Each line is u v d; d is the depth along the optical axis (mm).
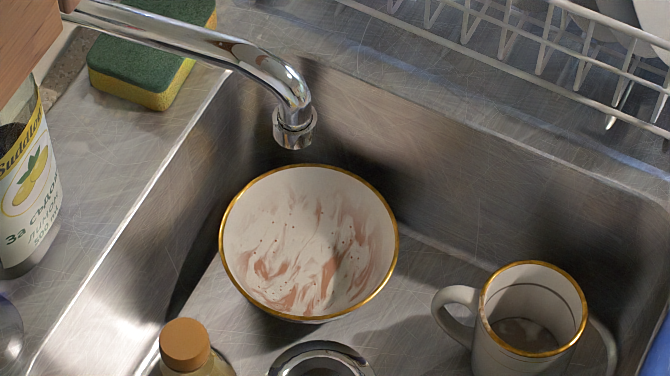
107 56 1079
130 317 1116
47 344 1001
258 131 1195
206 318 1187
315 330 1183
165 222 1111
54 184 998
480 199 1157
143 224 1074
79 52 1124
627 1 1018
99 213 1048
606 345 1181
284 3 1157
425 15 1092
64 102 1095
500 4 1132
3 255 983
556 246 1156
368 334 1182
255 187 1181
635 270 1121
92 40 1130
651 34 989
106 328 1082
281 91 812
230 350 1173
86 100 1098
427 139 1132
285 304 1184
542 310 1162
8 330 991
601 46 1112
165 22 830
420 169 1164
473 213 1175
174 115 1092
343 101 1146
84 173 1065
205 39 818
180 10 1103
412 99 1107
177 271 1169
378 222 1181
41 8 414
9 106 1089
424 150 1144
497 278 1111
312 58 1125
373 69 1118
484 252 1208
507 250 1190
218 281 1205
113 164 1069
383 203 1171
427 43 1140
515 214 1150
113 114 1092
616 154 1085
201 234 1188
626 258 1122
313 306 1184
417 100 1105
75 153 1073
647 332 1058
